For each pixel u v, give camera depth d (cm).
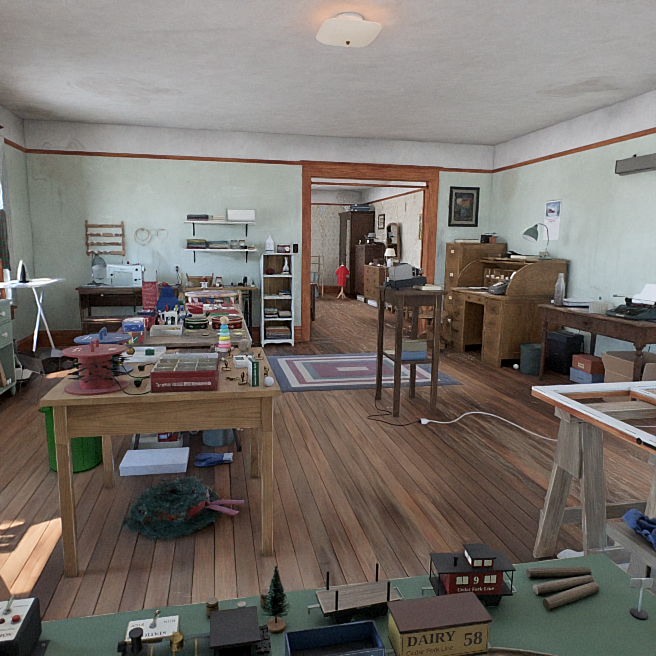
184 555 217.5
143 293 393.0
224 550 221.4
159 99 501.2
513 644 77.7
